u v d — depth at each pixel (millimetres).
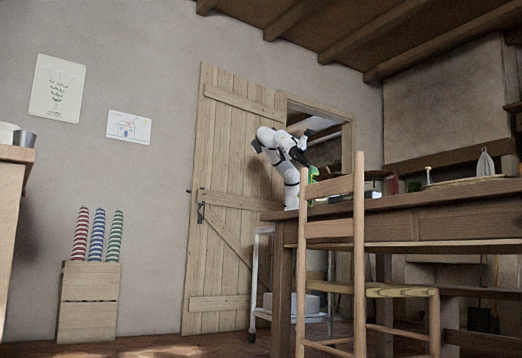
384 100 4390
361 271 1310
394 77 4305
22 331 2270
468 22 3134
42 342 2262
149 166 2831
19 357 1930
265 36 3533
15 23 2445
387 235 1386
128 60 2839
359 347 1267
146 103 2877
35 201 2396
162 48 3002
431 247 1355
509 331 3002
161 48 2997
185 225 2930
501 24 3145
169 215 2870
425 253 1955
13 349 2065
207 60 3216
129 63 2840
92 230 2449
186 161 2999
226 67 3313
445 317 1840
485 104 3412
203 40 3218
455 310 1893
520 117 3122
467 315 3349
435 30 3466
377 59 4013
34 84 2463
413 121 4024
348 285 1397
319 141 6277
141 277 2703
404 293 1389
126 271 2652
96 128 2657
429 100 3897
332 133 5587
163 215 2844
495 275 3033
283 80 3653
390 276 2296
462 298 3881
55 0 2596
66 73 2582
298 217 1762
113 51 2784
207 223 2874
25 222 2351
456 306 1902
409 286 1489
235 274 2986
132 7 2904
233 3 3220
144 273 2718
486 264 3730
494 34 3412
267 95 3407
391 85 4330
